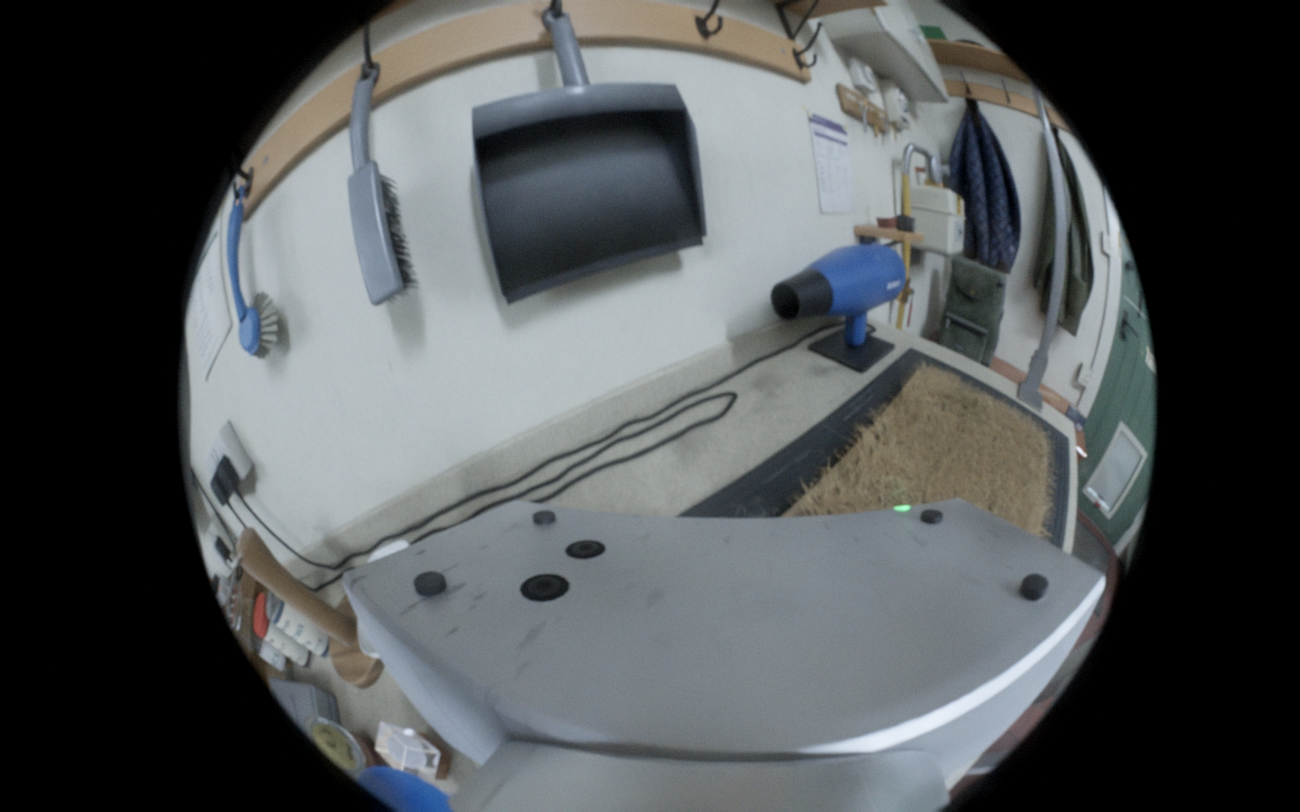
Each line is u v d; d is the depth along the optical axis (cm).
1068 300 32.5
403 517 30.4
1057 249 12.1
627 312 37.4
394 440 27.9
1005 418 21.8
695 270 39.2
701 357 44.5
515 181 21.4
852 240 52.5
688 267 38.4
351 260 17.1
